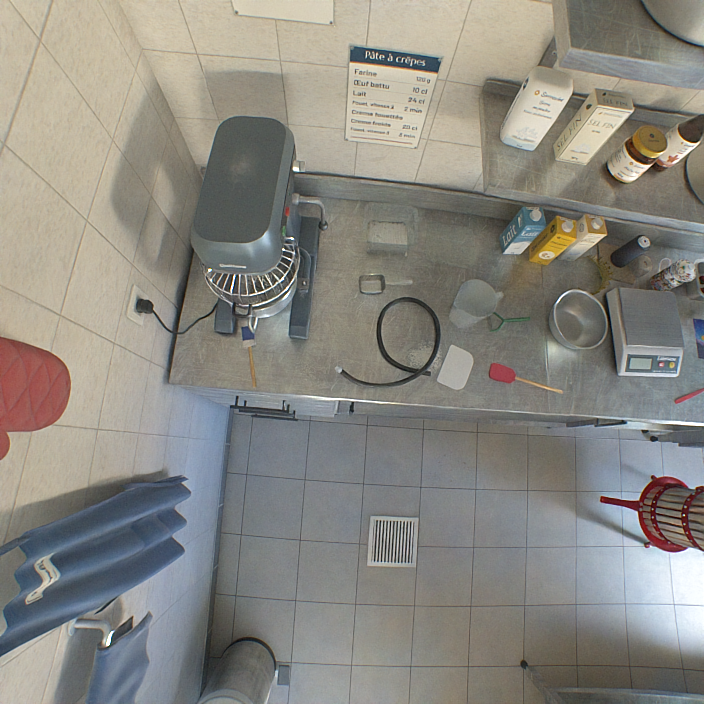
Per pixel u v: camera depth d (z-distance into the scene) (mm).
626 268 1374
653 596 1970
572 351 1281
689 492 1688
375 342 1229
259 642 1748
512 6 699
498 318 1283
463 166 1162
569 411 1232
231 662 1550
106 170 756
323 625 1816
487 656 1839
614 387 1265
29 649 649
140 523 946
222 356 1179
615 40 510
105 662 741
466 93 902
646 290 1275
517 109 749
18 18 536
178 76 891
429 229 1337
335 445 2025
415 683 1785
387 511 1970
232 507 1910
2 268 537
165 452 1197
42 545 576
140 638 883
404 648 1820
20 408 517
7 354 489
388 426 2069
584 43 503
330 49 814
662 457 2156
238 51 825
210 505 1707
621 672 1870
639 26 520
